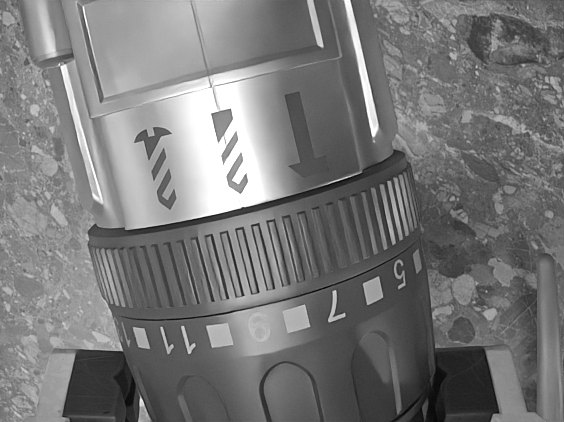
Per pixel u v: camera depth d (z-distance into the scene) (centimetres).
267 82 10.4
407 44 32.5
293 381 11.1
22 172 32.7
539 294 30.7
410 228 12.1
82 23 10.2
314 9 10.3
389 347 11.7
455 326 34.4
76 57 10.3
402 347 11.8
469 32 32.5
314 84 10.7
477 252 33.9
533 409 35.1
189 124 10.4
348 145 11.1
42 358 34.0
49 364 13.3
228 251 10.6
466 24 32.4
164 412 12.1
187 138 10.5
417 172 33.3
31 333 33.8
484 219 33.7
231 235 10.6
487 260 34.0
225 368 11.1
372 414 11.7
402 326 11.8
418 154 33.2
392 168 11.8
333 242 10.9
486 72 32.8
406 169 12.4
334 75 10.9
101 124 10.9
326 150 10.8
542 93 33.0
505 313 34.4
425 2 32.3
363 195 11.2
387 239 11.4
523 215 33.7
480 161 33.3
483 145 33.2
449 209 33.6
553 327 30.7
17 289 33.5
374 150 11.8
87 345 34.0
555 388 31.4
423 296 12.5
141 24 10.0
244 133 10.4
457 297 34.2
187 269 10.8
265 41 10.1
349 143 11.1
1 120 32.4
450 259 33.9
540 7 32.4
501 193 33.6
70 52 10.7
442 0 32.3
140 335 11.7
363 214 11.2
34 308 33.6
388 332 11.6
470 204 33.6
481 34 32.5
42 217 33.1
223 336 10.9
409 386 12.0
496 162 33.4
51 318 33.7
